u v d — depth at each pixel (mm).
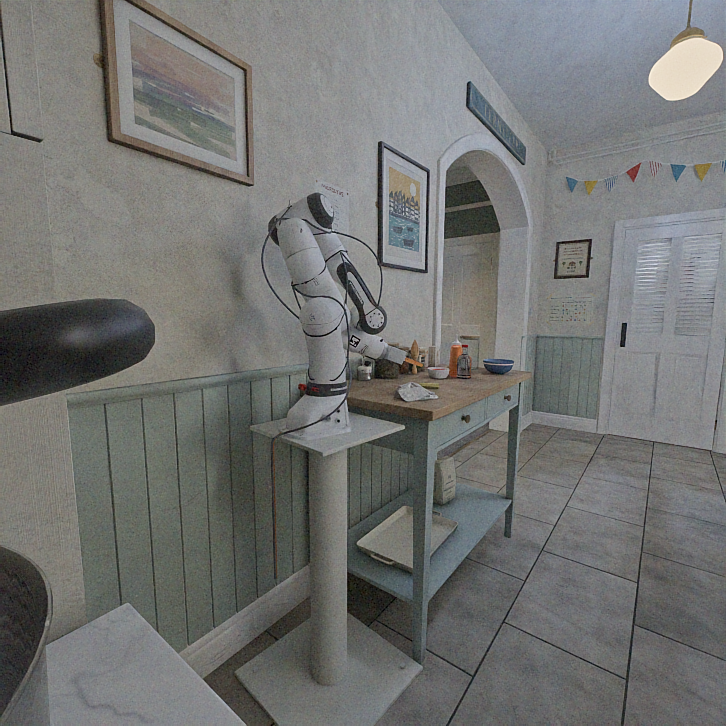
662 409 3722
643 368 3784
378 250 1894
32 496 327
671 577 1818
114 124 959
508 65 2691
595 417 4061
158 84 1044
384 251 1927
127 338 83
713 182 3350
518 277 3873
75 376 76
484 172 3280
